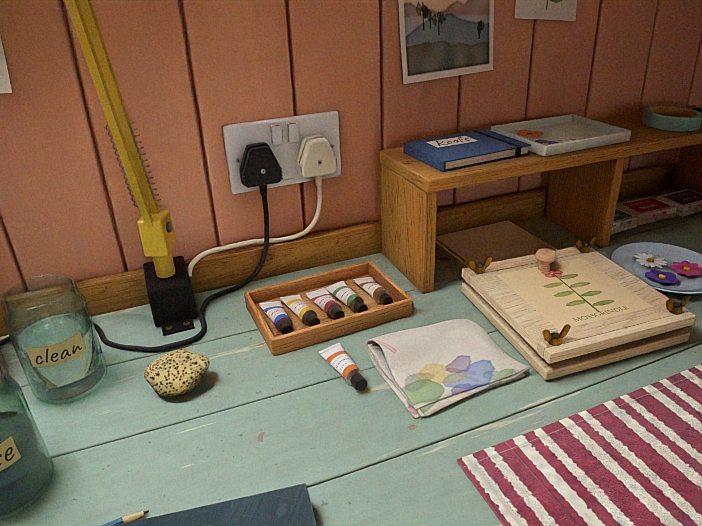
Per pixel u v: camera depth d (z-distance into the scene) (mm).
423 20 704
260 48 646
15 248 636
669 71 908
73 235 656
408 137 774
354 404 528
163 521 390
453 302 682
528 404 518
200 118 657
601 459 450
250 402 537
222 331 644
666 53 888
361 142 749
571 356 536
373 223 789
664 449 455
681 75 922
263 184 686
